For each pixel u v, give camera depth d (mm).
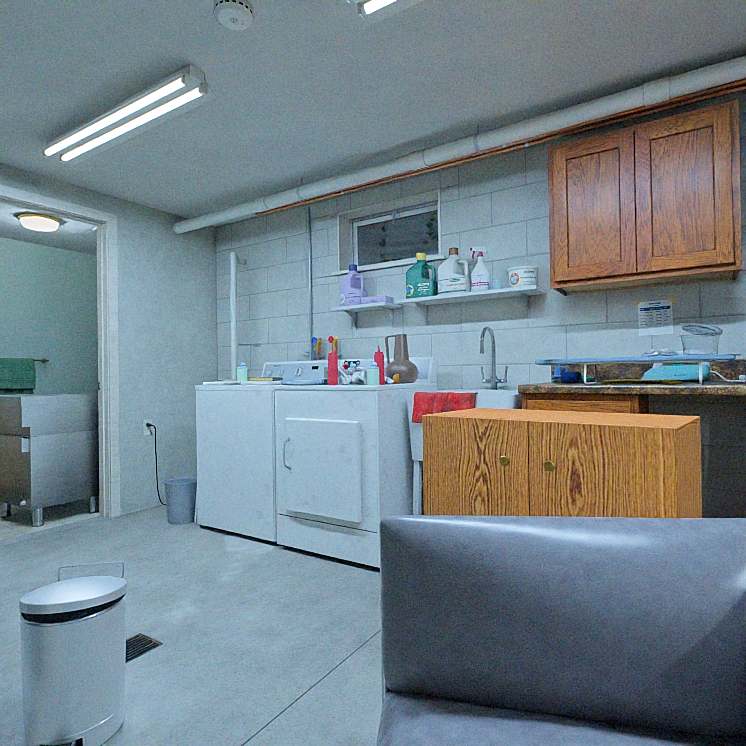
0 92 2206
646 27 1850
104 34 1843
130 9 1720
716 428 2331
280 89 2216
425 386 2842
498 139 2478
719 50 1990
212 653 1741
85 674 1278
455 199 3047
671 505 1294
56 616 1429
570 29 1854
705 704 677
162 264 3811
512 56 2008
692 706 679
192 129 2563
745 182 2270
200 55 1973
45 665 1248
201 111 2390
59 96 2245
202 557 2664
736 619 700
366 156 2913
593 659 703
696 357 1866
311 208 3665
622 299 2546
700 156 2099
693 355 1876
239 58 1995
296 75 2114
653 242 2194
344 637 1834
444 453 1744
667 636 695
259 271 3958
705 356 1851
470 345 2993
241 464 2949
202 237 4127
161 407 3782
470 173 2992
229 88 2202
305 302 3698
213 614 2026
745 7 1755
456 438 1713
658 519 829
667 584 727
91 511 3560
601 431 1405
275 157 2908
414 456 2519
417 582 811
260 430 2863
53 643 1249
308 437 2609
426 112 2431
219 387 3054
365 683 1560
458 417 1707
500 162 2892
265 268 3922
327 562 2566
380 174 2863
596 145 2311
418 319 3185
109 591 1335
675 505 1288
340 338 3522
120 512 3499
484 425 1643
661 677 684
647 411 2412
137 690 1542
